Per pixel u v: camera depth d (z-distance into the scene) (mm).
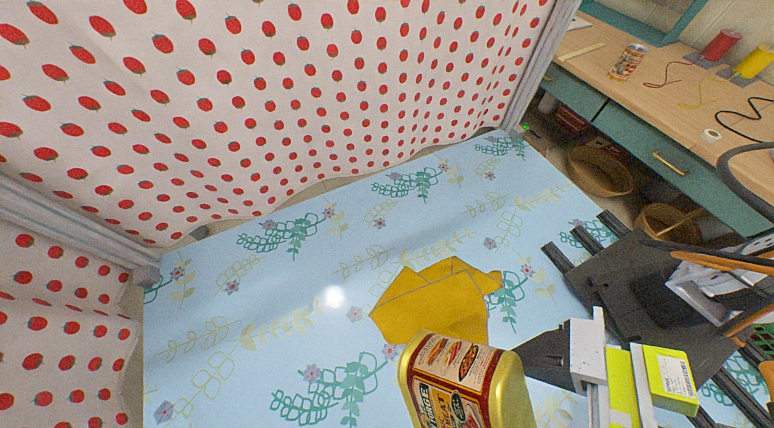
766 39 958
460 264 498
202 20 284
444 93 552
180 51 290
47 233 334
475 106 606
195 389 382
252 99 378
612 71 956
